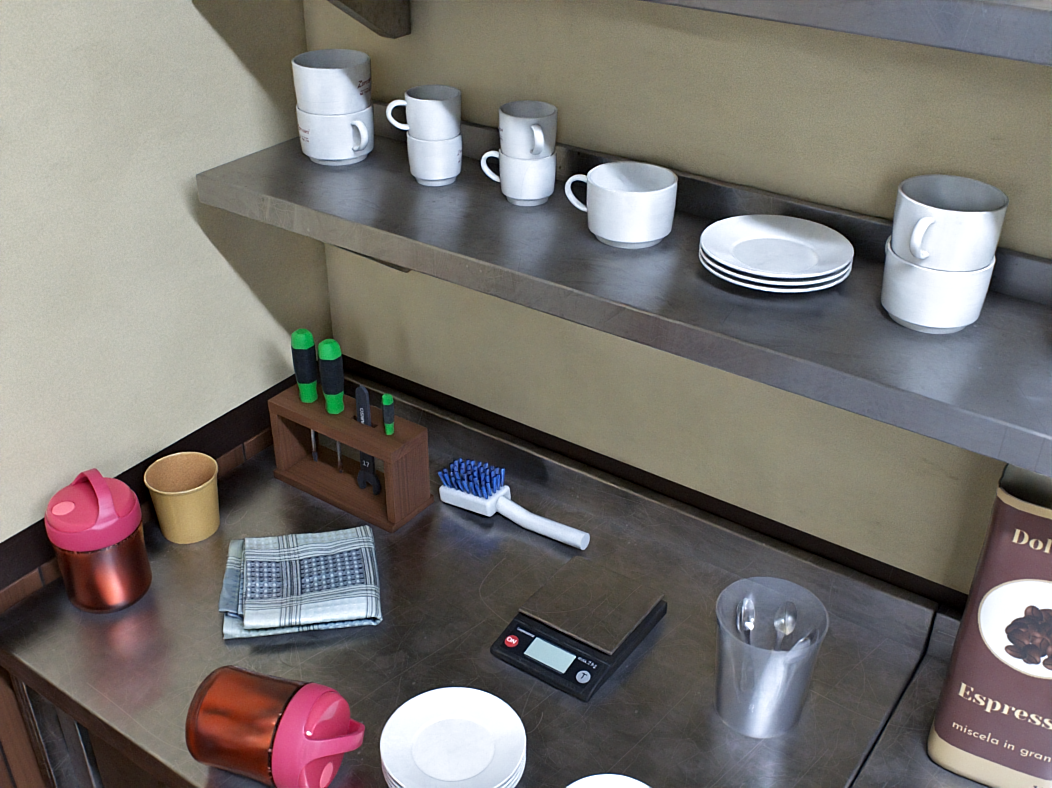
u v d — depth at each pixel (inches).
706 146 46.45
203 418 59.13
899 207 37.36
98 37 47.19
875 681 48.21
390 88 55.08
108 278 51.42
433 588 53.21
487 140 52.06
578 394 56.49
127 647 49.67
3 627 50.65
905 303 38.09
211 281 56.68
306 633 50.55
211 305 57.18
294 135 58.33
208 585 53.26
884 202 43.04
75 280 49.98
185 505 54.51
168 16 49.74
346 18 54.80
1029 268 40.18
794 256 41.79
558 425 58.21
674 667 48.90
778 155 44.76
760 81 43.87
